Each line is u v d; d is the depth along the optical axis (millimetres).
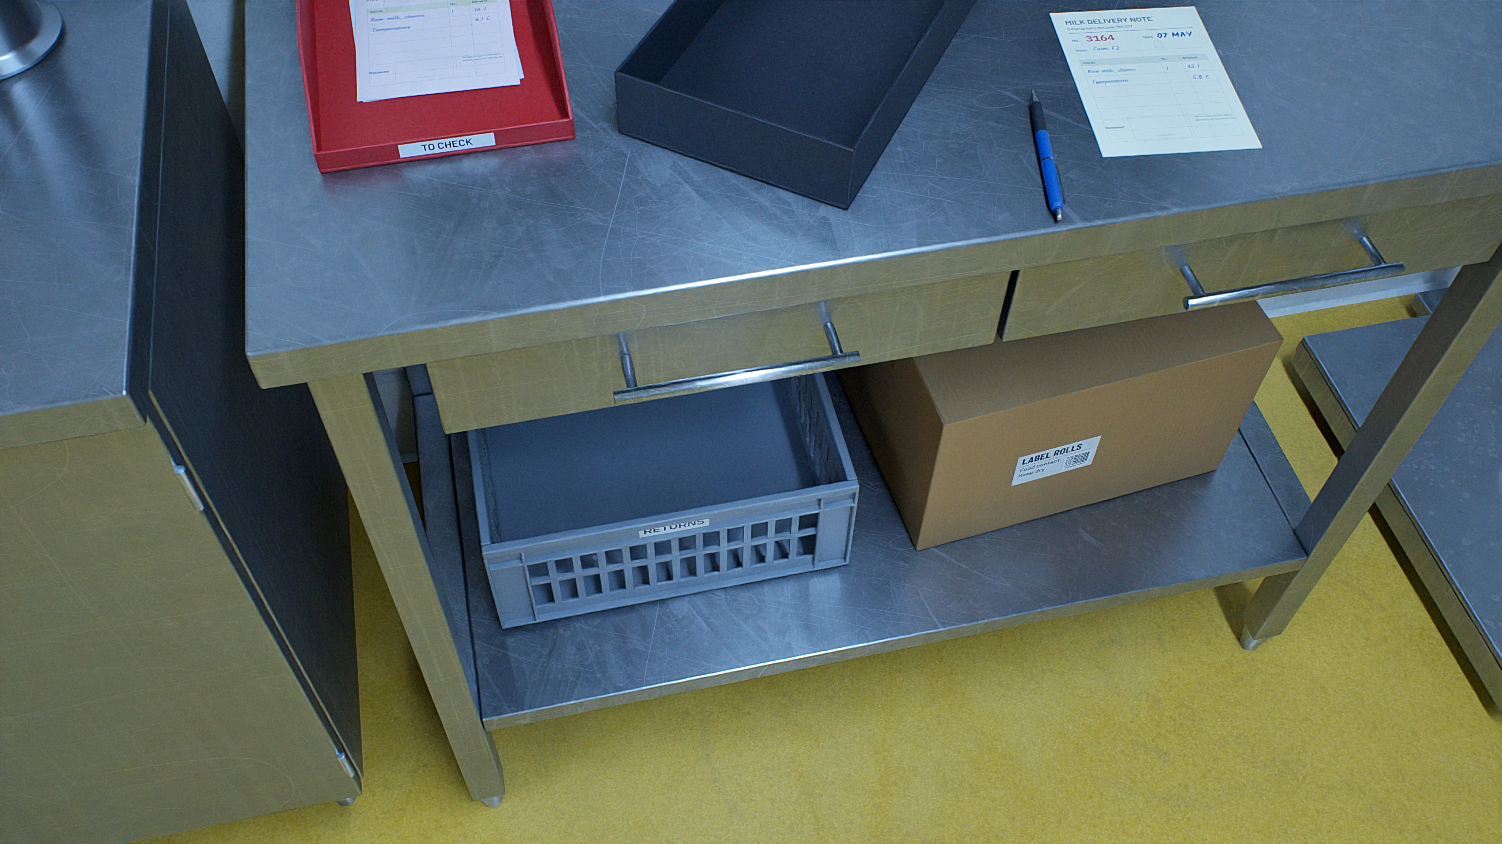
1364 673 1782
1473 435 1908
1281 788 1685
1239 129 1041
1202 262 1095
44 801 1347
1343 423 1950
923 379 1415
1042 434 1455
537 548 1385
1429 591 1818
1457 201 1107
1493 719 1746
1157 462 1590
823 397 1499
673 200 985
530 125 1002
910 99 1038
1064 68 1084
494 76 1055
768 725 1723
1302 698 1759
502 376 1014
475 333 924
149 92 1084
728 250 956
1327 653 1799
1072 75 1077
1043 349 1442
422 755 1691
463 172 999
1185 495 1634
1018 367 1427
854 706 1741
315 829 1632
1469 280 1236
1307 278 1085
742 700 1743
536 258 948
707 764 1690
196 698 1254
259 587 1173
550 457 1636
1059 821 1654
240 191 1381
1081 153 1023
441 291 927
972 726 1727
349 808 1648
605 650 1495
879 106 963
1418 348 1324
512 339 937
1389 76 1085
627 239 960
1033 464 1498
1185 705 1750
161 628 1150
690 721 1725
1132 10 1129
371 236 958
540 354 1004
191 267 1124
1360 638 1814
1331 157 1026
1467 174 1030
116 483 988
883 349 1092
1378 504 1899
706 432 1663
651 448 1647
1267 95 1068
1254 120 1050
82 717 1236
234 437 1173
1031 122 1044
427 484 1624
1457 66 1094
